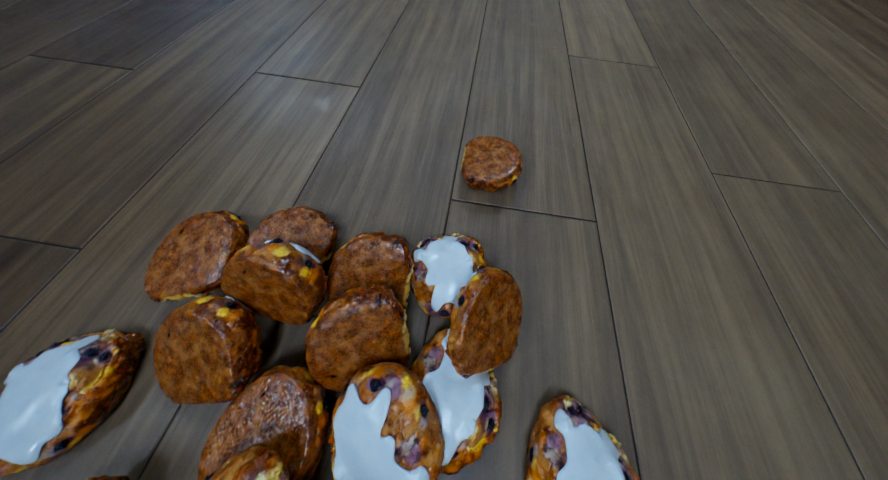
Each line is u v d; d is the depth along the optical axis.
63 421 0.179
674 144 0.402
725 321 0.264
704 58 0.551
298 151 0.351
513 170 0.308
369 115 0.397
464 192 0.331
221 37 0.488
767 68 0.543
